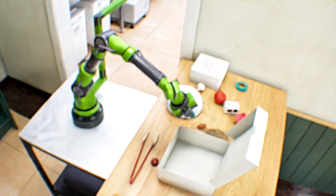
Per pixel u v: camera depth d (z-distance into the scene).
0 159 1.961
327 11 1.123
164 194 0.998
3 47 2.289
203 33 1.472
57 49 1.981
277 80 1.486
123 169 1.058
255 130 0.818
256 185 1.054
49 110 1.361
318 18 1.165
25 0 1.781
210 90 1.436
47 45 2.017
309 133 1.622
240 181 1.064
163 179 1.019
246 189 1.038
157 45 3.298
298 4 1.164
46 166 1.993
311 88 1.428
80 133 1.281
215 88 1.433
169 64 3.051
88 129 1.304
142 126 1.224
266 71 1.477
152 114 1.281
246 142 0.938
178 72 1.516
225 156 1.042
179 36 3.490
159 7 4.046
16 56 2.293
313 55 1.300
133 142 1.157
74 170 1.664
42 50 2.082
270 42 1.355
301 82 1.431
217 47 1.498
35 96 2.515
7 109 2.008
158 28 3.589
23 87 2.582
